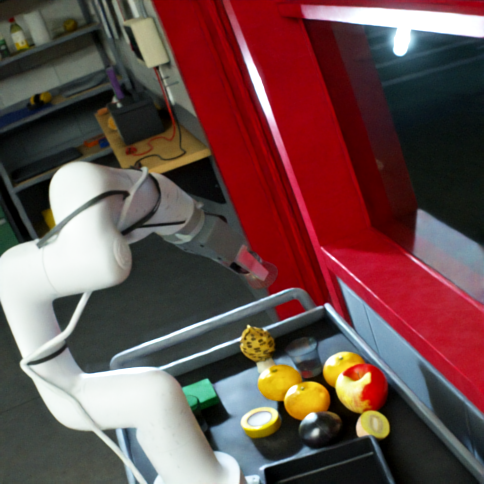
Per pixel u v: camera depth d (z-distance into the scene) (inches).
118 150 118.68
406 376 55.90
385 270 55.71
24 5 178.33
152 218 42.20
